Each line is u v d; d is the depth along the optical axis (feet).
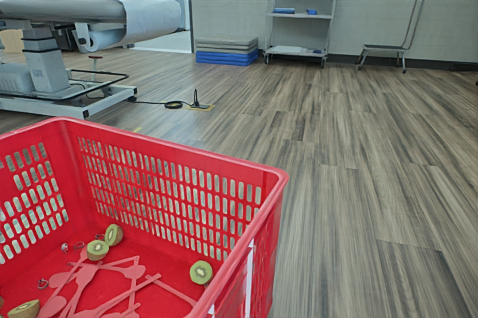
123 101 6.449
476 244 2.833
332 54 11.146
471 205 3.386
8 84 5.618
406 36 10.047
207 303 0.944
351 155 4.425
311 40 11.109
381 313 2.177
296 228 2.971
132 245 2.654
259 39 11.555
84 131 2.304
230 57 10.195
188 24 20.699
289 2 10.699
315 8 10.584
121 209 2.562
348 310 2.192
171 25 5.270
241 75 8.954
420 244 2.815
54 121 2.339
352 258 2.640
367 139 4.961
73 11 3.934
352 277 2.457
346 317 2.143
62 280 2.300
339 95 7.278
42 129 2.266
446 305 2.248
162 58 11.156
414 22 10.048
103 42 4.388
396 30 10.286
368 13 10.256
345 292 2.328
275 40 11.426
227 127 5.279
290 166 4.085
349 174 3.933
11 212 3.083
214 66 10.059
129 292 2.189
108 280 2.320
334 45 10.994
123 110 5.938
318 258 2.630
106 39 4.442
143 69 9.369
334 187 3.647
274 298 2.266
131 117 5.603
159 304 2.149
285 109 6.236
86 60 10.450
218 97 6.884
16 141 2.097
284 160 4.235
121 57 11.134
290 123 5.527
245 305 1.536
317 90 7.642
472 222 3.120
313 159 4.284
